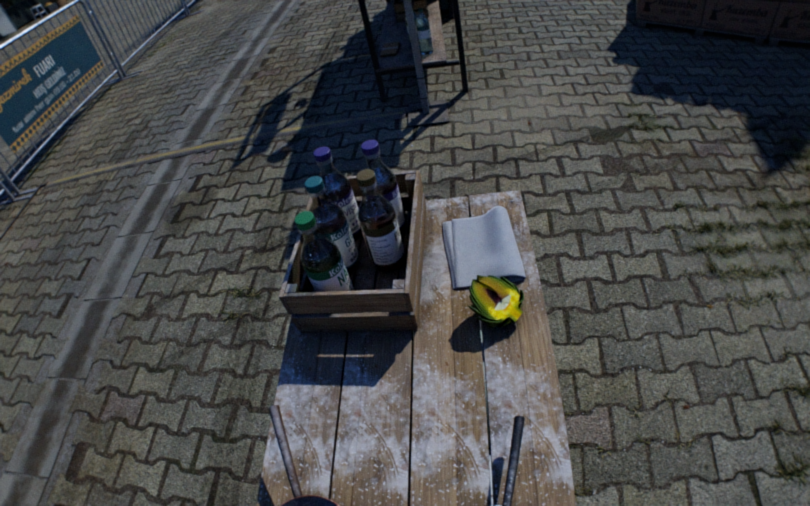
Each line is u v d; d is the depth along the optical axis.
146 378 1.890
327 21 4.562
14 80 3.351
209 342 1.969
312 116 3.136
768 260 1.702
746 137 2.262
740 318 1.561
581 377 1.564
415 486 0.693
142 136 3.559
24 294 2.474
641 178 2.178
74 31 4.019
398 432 0.760
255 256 2.282
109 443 1.691
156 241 2.539
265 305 2.058
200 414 1.728
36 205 3.226
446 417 0.764
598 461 1.354
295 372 0.875
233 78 3.971
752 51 2.938
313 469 0.739
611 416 1.446
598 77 2.903
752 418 1.305
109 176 3.217
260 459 1.566
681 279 1.742
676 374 1.485
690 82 2.728
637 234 1.943
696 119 2.441
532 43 3.398
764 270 1.674
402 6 3.387
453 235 1.033
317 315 0.891
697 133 2.352
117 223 2.749
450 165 2.493
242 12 5.638
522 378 0.785
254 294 2.113
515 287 0.871
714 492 1.189
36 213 3.134
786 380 1.355
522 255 0.968
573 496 0.633
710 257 1.781
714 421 1.337
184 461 1.598
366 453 0.744
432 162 2.533
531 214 2.143
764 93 2.534
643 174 2.195
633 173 2.212
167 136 3.435
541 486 0.655
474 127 2.700
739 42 3.062
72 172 3.452
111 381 1.907
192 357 1.927
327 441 0.770
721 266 1.738
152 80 4.525
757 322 1.531
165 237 2.544
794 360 1.393
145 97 4.206
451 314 0.902
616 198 2.115
